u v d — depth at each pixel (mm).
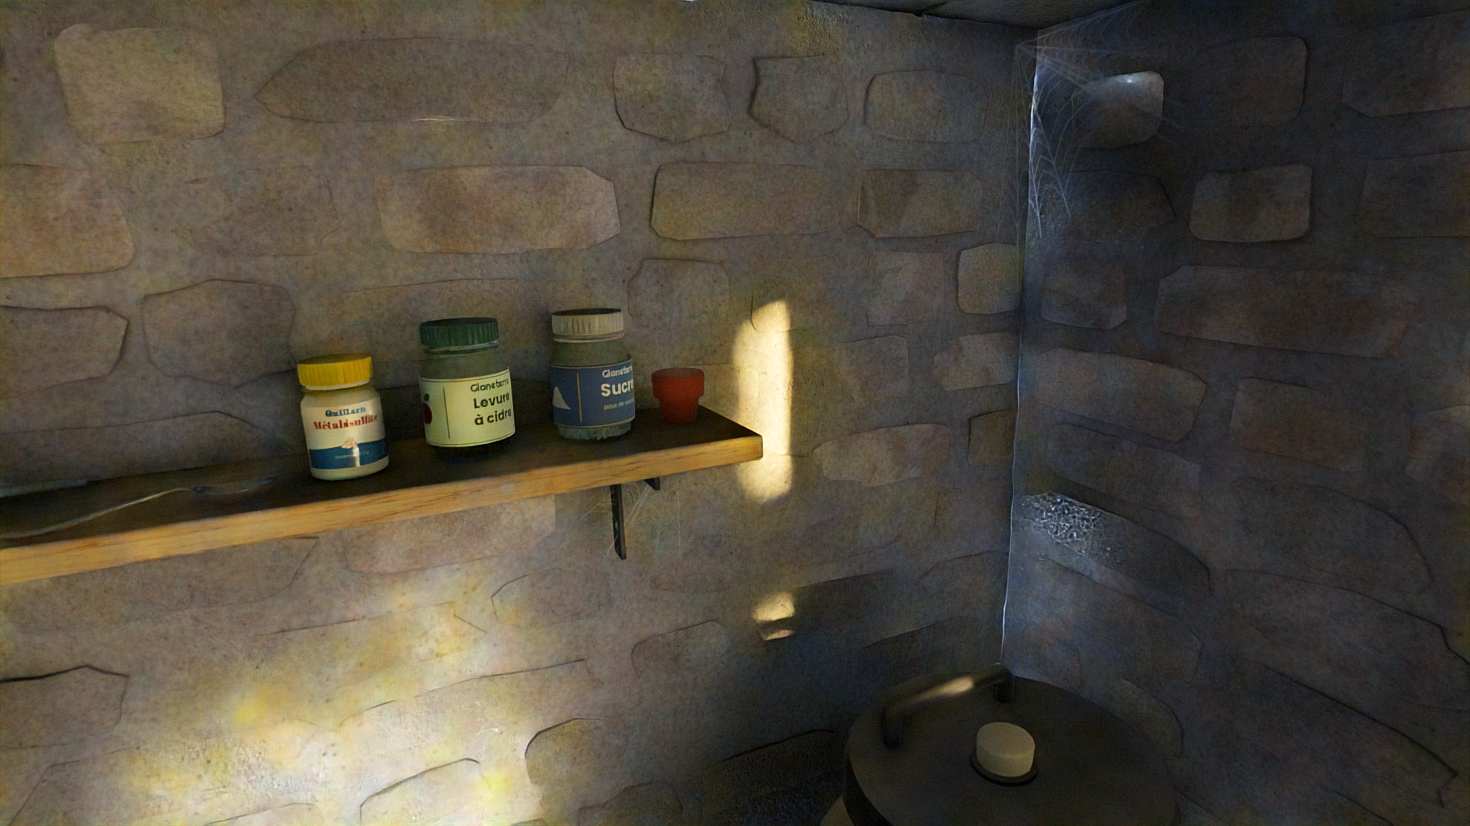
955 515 875
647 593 726
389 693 639
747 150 681
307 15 516
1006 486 901
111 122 478
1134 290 729
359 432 478
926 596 882
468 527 636
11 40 451
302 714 611
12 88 457
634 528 704
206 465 545
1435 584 529
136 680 553
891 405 807
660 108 635
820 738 853
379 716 637
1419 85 497
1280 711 640
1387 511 553
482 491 482
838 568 819
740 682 793
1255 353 631
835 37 691
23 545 384
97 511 434
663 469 534
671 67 633
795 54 678
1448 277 501
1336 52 544
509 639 676
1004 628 956
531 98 592
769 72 667
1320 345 579
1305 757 628
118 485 482
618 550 671
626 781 759
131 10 472
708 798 806
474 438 508
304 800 625
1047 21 753
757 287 710
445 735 667
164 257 511
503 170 592
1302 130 574
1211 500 684
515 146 597
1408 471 537
